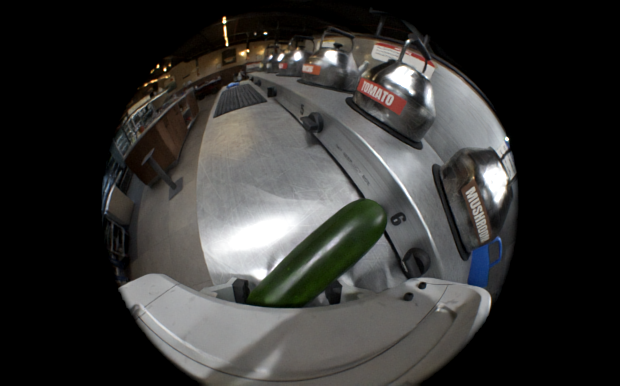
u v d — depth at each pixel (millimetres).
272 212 136
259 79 297
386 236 143
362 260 126
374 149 112
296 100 185
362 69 210
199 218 117
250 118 220
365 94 134
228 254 108
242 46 1647
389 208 120
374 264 125
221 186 140
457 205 81
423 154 150
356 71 177
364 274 119
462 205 73
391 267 125
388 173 105
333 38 226
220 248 109
